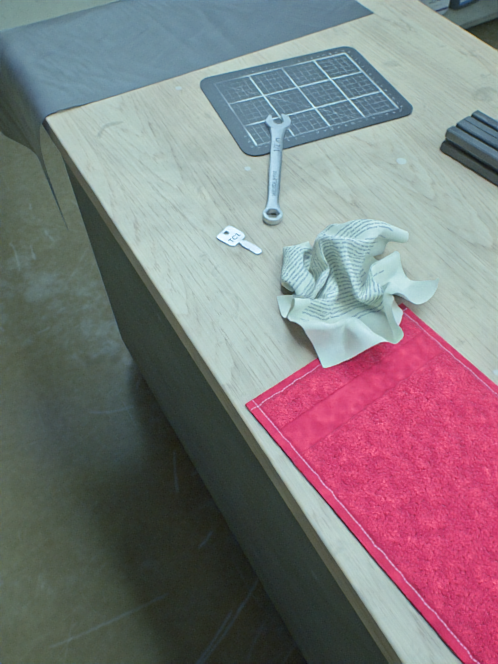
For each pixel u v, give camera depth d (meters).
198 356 0.504
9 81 0.758
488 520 0.408
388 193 0.613
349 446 0.440
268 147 0.651
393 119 0.686
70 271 1.766
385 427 0.450
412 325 0.507
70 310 1.679
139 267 0.568
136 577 1.257
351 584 0.388
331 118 0.684
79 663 1.162
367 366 0.482
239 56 0.765
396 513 0.411
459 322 0.515
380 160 0.644
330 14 0.833
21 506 1.345
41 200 1.948
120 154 0.646
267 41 0.788
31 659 1.165
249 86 0.721
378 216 0.592
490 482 0.425
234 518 1.085
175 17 0.823
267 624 1.206
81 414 1.485
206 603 1.229
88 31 0.797
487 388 0.471
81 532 1.312
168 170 0.631
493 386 0.472
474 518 0.409
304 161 0.642
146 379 1.394
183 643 1.184
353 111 0.692
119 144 0.656
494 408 0.460
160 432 1.458
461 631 0.367
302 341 0.501
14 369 1.561
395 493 0.419
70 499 1.356
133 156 0.644
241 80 0.728
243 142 0.656
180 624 1.205
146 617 1.212
